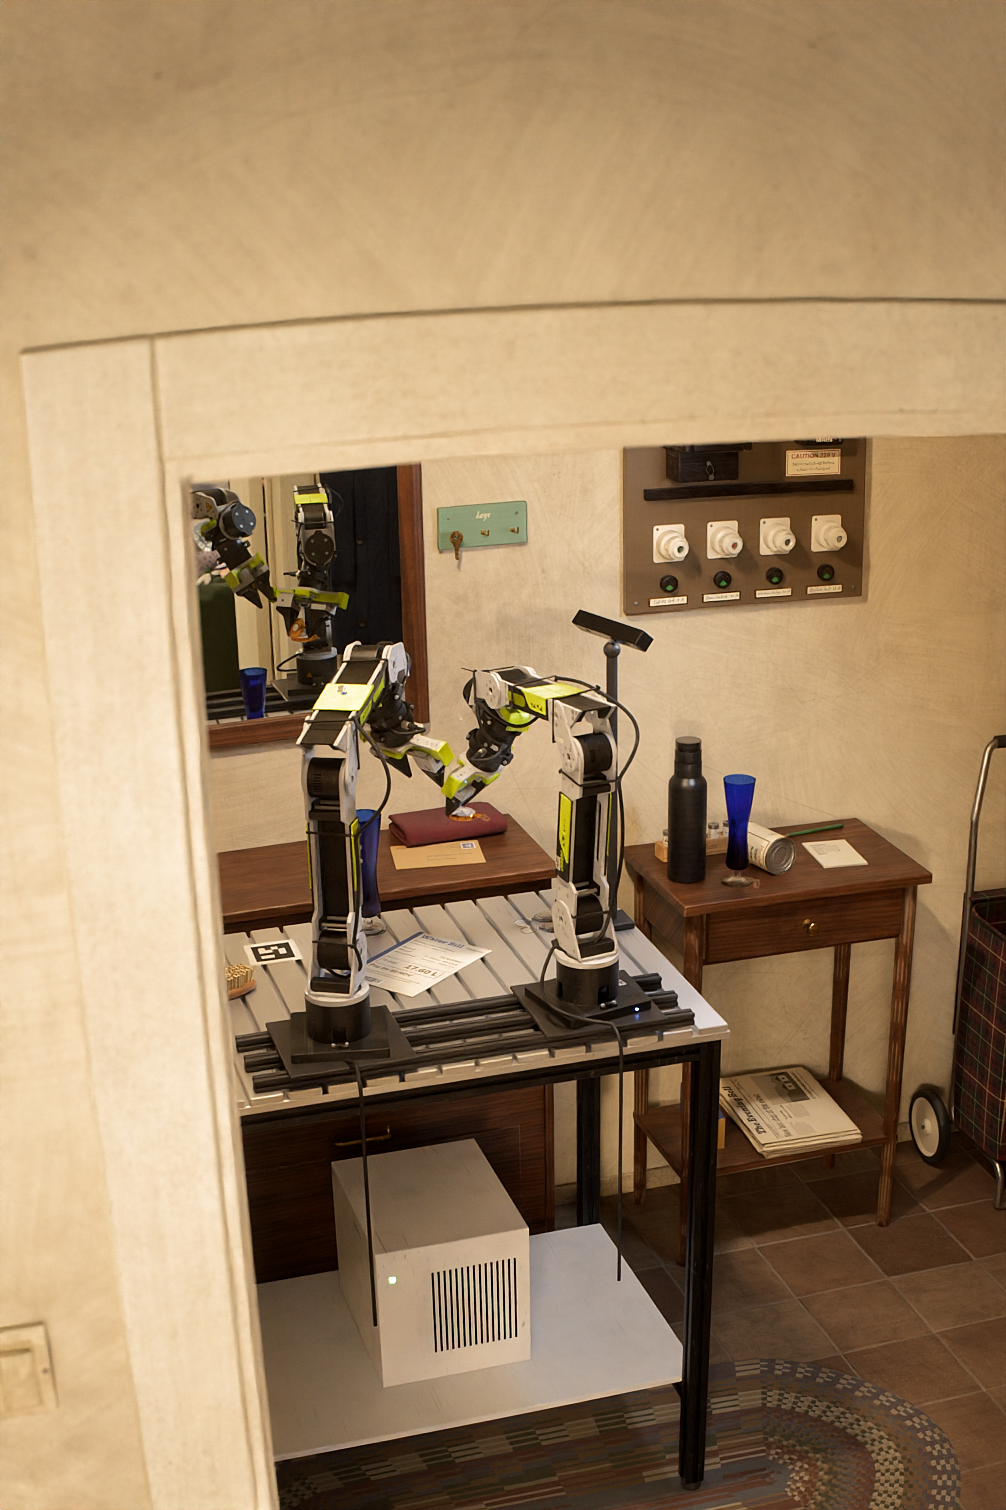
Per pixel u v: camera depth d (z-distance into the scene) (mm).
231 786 3700
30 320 1160
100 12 1077
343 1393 3374
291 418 1228
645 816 3988
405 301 1226
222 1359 1538
